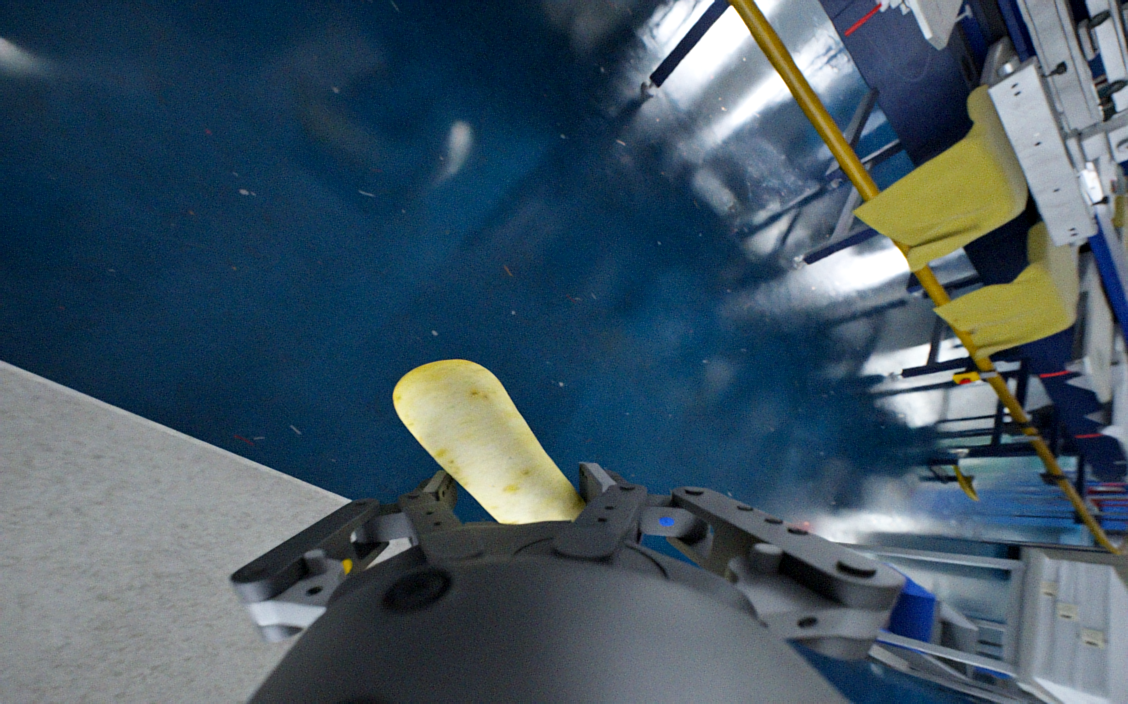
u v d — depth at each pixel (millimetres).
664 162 1845
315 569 91
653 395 1705
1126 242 2451
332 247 1143
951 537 3126
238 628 311
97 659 274
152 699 285
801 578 71
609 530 78
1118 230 2585
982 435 3476
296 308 1089
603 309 1607
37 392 269
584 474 152
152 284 949
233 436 1002
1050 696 1211
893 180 3087
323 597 82
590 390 1547
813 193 2482
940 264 3439
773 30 1086
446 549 75
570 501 146
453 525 92
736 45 2195
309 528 109
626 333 1657
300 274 1100
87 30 927
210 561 305
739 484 1936
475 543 76
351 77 1203
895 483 2732
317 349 1106
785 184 2333
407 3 1304
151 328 943
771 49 1113
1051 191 1154
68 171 894
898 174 3143
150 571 289
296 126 1121
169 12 1002
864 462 2545
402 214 1246
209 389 986
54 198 881
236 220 1038
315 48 1160
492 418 143
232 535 313
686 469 1768
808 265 2281
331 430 1108
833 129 1225
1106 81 2849
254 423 1025
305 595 83
